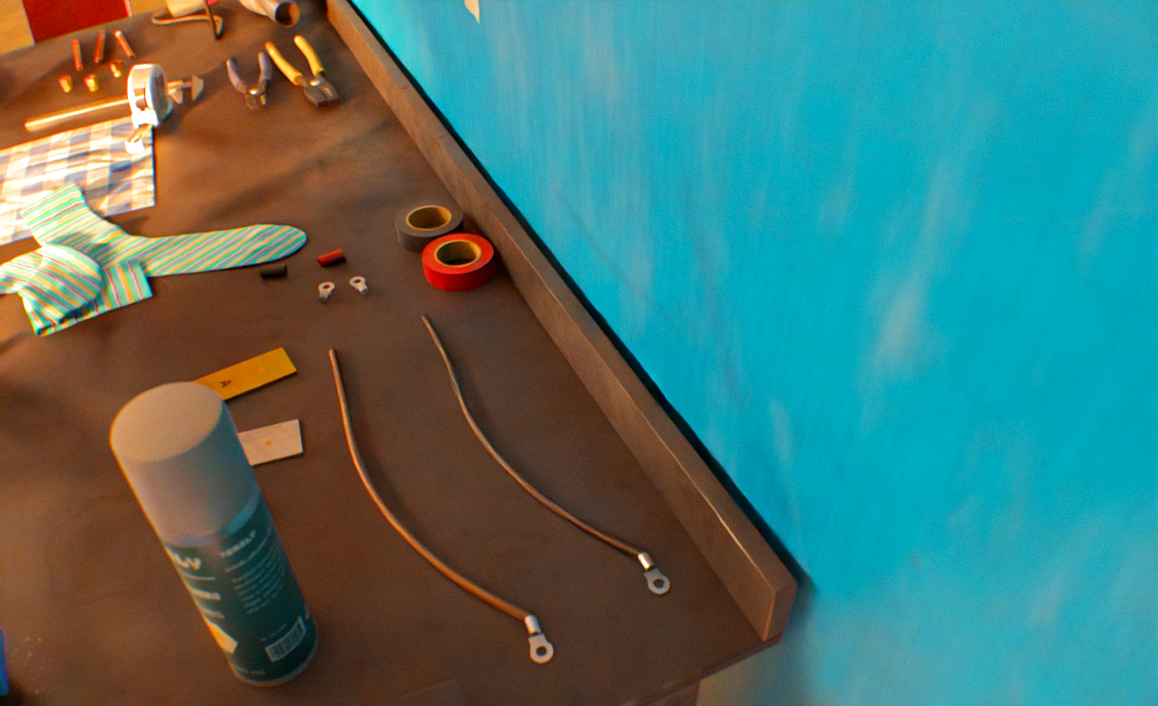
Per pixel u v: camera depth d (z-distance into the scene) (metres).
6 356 0.697
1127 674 0.280
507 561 0.541
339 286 0.758
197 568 0.407
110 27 1.267
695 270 0.490
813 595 0.478
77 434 0.629
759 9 0.367
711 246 0.465
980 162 0.283
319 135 0.970
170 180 0.903
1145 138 0.223
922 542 0.373
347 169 0.911
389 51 1.047
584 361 0.641
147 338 0.710
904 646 0.409
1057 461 0.290
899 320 0.345
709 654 0.492
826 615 0.471
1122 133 0.229
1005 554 0.327
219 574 0.412
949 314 0.318
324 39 1.180
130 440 0.366
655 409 0.568
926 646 0.393
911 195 0.318
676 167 0.475
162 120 0.999
